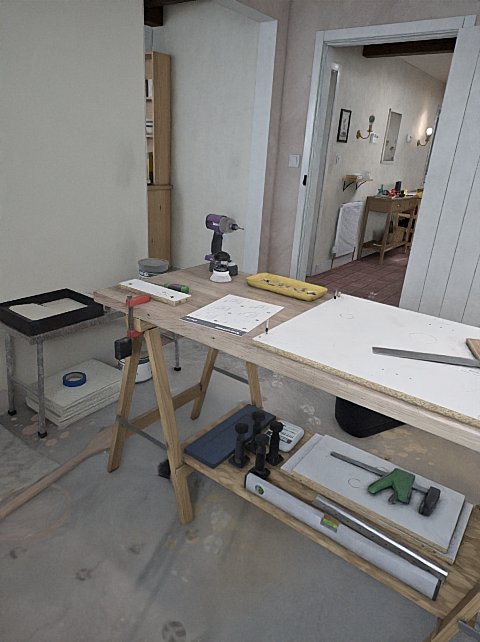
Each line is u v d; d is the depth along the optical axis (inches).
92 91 83.00
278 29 121.00
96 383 88.72
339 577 57.19
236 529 63.05
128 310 54.52
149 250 165.15
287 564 58.43
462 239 107.31
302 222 137.21
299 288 65.45
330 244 199.19
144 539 60.65
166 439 59.86
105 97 85.41
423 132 259.23
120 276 100.00
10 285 80.39
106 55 83.36
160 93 150.68
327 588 55.67
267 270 150.02
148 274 94.10
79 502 66.03
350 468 59.83
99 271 95.05
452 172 105.82
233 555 59.16
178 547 59.79
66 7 75.50
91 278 93.90
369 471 59.53
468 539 51.91
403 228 244.23
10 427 81.63
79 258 90.26
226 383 101.31
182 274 69.09
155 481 70.93
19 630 48.99
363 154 201.15
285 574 57.06
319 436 67.22
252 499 55.55
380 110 202.82
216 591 54.35
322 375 40.86
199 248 165.95
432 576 44.70
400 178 249.49
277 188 139.52
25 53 72.28
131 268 101.95
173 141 159.89
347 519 53.31
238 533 62.51
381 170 223.67
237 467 60.66
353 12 113.52
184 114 153.77
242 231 152.00
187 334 50.23
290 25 123.89
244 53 134.34
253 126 132.32
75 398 83.24
